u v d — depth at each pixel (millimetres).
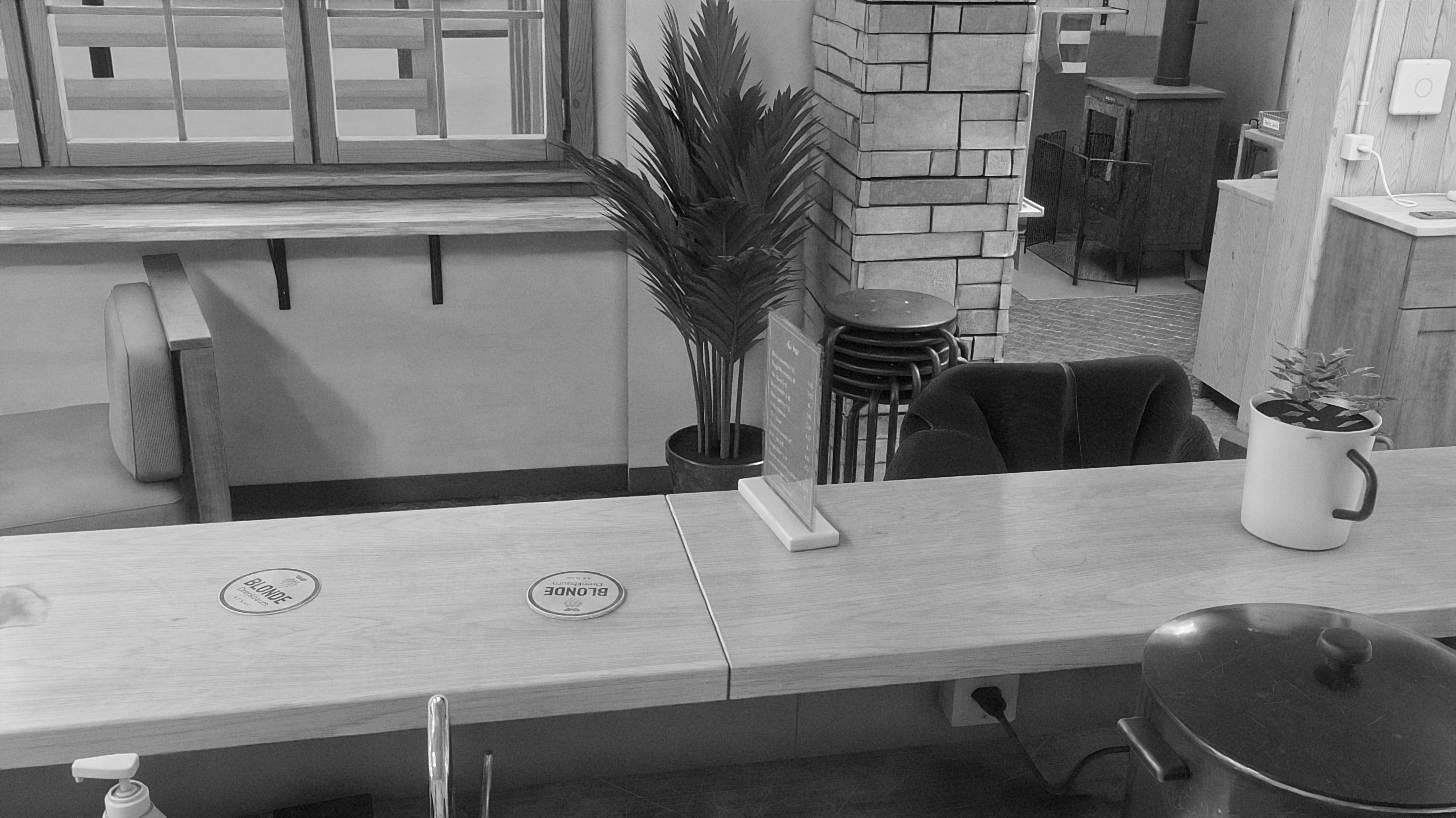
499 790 1490
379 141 3866
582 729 1488
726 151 3481
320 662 1310
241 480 4166
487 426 4259
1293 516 1565
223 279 3949
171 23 3677
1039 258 7267
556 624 1386
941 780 1524
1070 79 7481
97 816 1410
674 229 3498
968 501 1685
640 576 1485
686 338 3826
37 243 3536
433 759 1091
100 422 3658
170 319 3256
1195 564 1542
